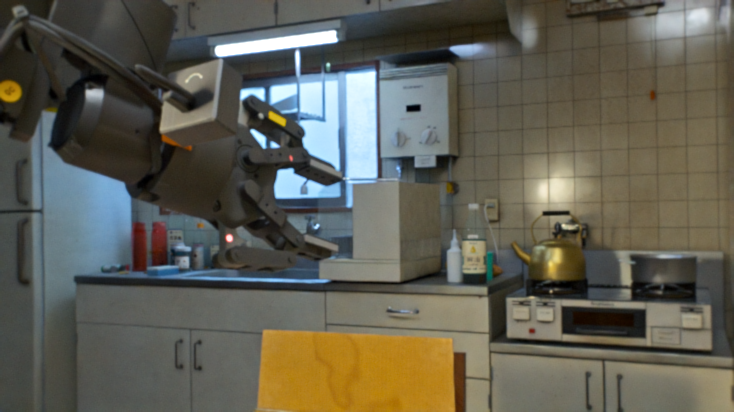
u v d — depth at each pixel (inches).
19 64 16.24
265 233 21.54
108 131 17.42
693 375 84.08
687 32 104.21
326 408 53.35
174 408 115.27
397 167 122.82
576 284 95.20
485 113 116.47
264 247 133.87
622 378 87.29
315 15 113.20
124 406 119.52
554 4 111.94
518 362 92.47
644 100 106.58
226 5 120.14
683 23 104.43
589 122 109.80
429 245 108.63
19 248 120.29
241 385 110.00
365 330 101.38
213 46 121.71
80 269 130.56
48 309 124.01
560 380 90.30
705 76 103.25
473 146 117.30
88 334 122.77
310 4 113.56
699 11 103.57
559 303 90.45
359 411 52.44
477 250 95.97
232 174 20.51
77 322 123.89
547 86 112.39
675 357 84.42
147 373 117.53
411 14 110.76
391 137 116.69
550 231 112.23
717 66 102.62
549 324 90.96
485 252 96.49
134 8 17.74
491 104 116.06
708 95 103.09
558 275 94.14
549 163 112.27
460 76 118.19
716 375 83.10
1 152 124.41
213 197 19.35
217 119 16.27
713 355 83.52
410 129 115.79
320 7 112.83
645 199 106.54
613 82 108.37
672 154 105.03
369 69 127.65
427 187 108.25
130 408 118.99
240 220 20.32
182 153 18.37
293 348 54.82
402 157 118.83
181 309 114.68
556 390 90.51
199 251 127.90
